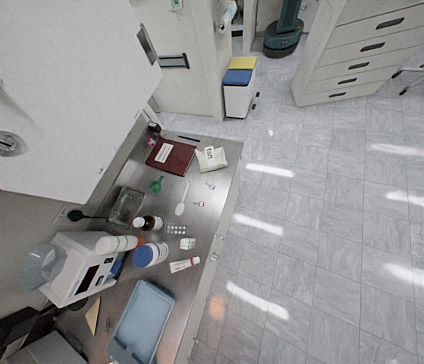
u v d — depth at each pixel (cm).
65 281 36.4
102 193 57.9
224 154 57.8
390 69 126.8
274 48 193.2
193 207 54.2
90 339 45.8
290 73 188.1
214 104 162.1
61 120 22.1
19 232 38.7
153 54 34.2
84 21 21.6
